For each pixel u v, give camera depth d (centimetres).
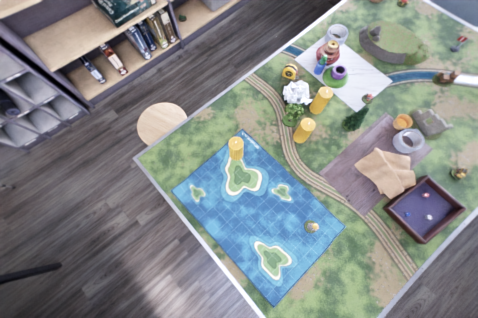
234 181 102.4
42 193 191.3
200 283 172.0
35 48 171.2
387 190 99.7
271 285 90.3
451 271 175.7
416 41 119.1
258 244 94.7
